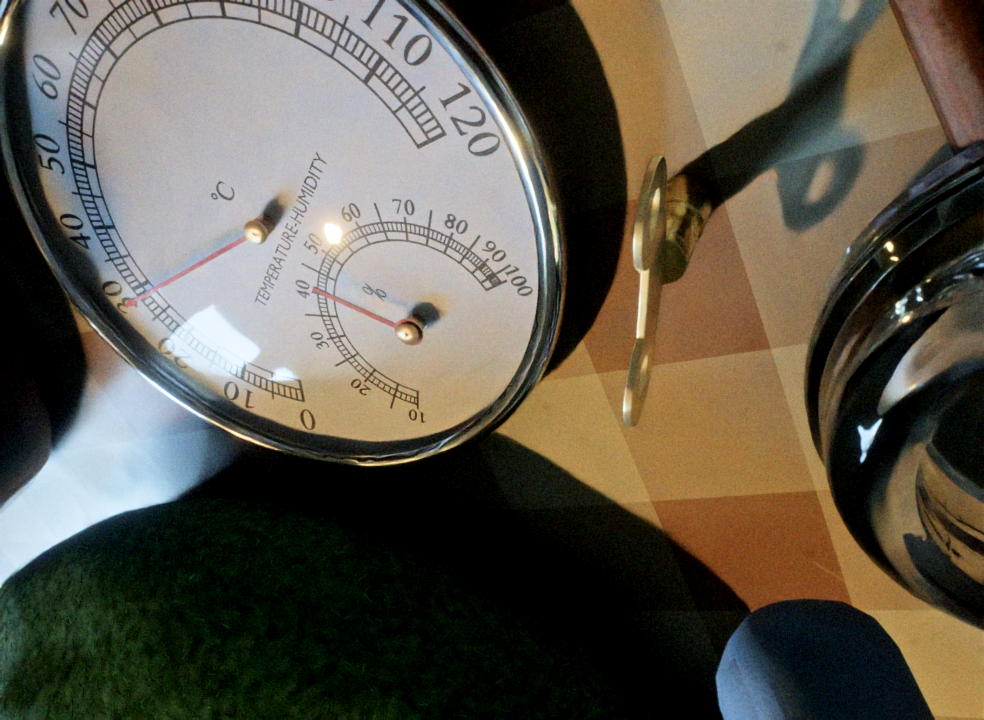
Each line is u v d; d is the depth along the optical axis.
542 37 0.156
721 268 0.169
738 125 0.153
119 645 0.210
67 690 0.216
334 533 0.216
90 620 0.218
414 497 0.238
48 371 0.262
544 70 0.159
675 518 0.210
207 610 0.205
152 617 0.208
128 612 0.212
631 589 0.229
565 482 0.215
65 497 0.299
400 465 0.209
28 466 0.264
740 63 0.147
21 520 0.319
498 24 0.157
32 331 0.253
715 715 0.246
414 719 0.199
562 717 0.205
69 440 0.279
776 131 0.151
